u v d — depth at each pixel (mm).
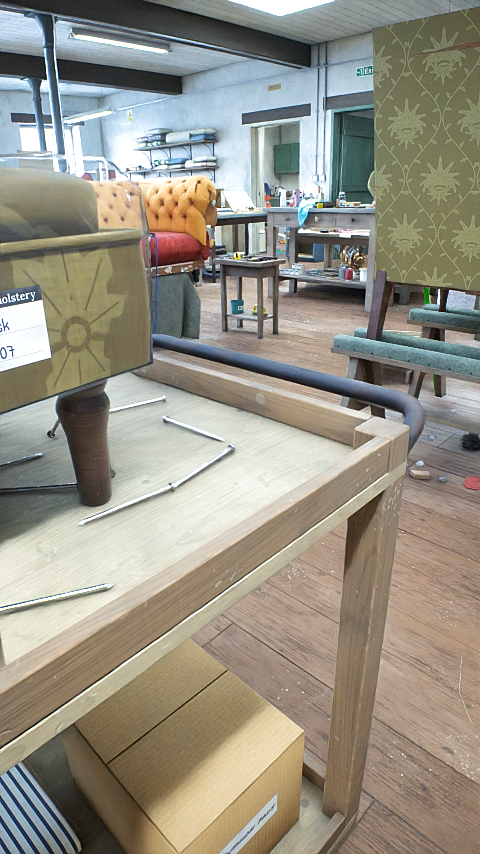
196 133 8923
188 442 568
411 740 1062
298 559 1617
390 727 1092
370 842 887
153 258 3479
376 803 949
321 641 1316
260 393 617
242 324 4373
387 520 527
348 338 2057
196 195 3563
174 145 9386
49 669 262
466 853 861
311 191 8092
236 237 7554
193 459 532
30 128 10275
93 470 440
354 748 659
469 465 2122
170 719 686
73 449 432
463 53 1497
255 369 721
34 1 4644
